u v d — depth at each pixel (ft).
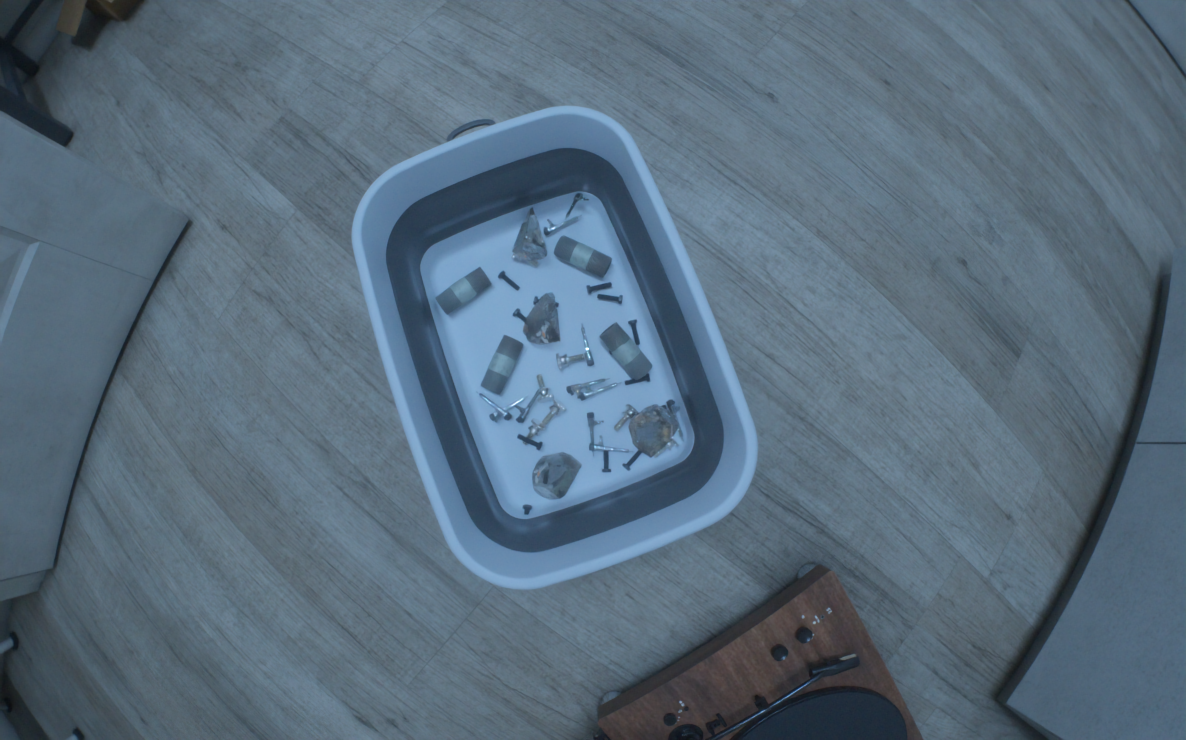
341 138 1.998
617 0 2.070
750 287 1.929
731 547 1.834
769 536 1.837
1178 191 2.044
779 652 1.583
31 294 1.207
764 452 1.868
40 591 1.758
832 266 1.939
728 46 2.044
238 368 1.898
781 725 1.533
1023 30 2.128
